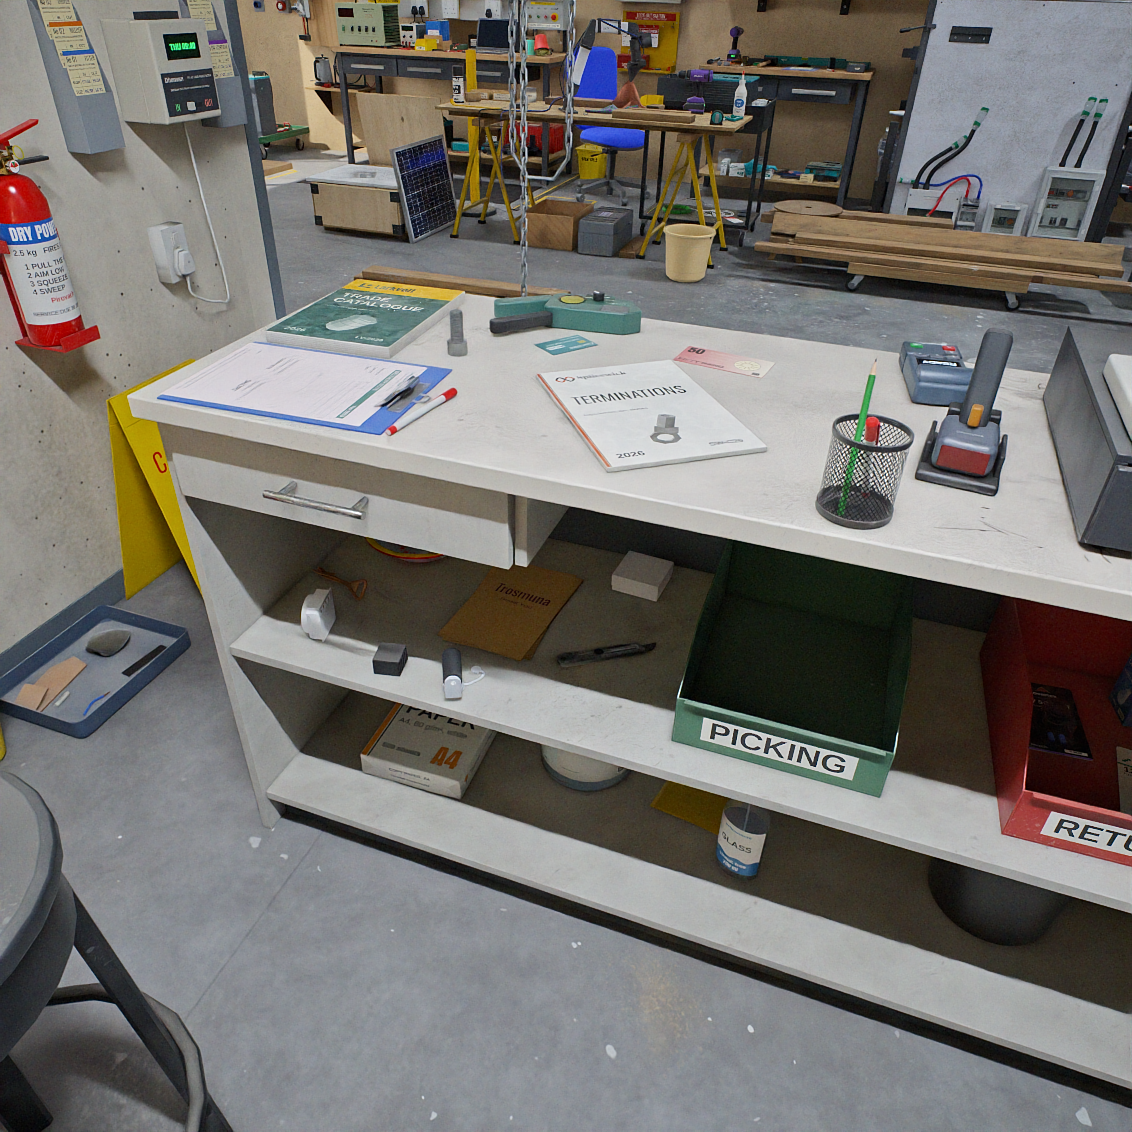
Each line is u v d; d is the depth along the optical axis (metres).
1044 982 1.362
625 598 1.577
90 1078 1.307
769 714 1.329
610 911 1.462
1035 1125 1.282
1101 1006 1.332
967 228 5.152
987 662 1.403
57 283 1.773
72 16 1.798
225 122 2.206
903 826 1.162
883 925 1.439
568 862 1.528
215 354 1.287
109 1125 1.255
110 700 1.921
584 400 1.157
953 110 4.990
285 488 1.145
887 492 0.945
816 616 1.538
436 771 1.628
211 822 1.704
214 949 1.484
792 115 6.716
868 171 6.738
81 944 0.899
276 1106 1.281
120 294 2.089
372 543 1.621
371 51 6.877
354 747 1.743
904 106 6.197
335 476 1.132
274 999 1.414
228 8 2.212
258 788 1.629
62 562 2.097
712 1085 1.319
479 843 1.557
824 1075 1.334
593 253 5.250
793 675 1.405
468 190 6.760
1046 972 1.376
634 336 1.392
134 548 2.230
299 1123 1.262
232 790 1.772
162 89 1.919
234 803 1.744
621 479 0.993
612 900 1.466
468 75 5.639
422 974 1.455
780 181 6.475
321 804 1.622
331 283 4.671
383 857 1.646
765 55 6.485
